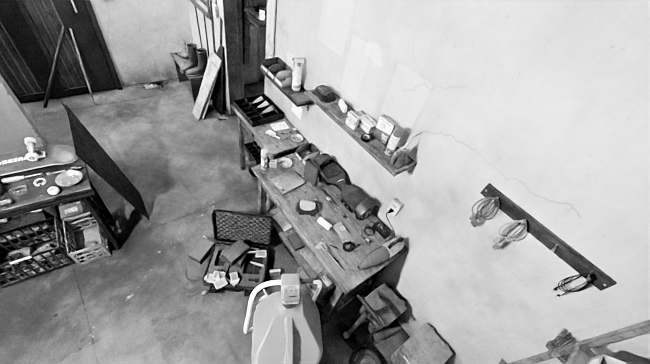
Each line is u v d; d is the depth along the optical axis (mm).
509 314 1575
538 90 1110
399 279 2250
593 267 1166
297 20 2094
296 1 2028
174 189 2955
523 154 1233
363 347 2247
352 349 2269
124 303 2192
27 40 3007
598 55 948
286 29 2237
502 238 1395
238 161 3378
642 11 844
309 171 2199
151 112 3656
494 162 1342
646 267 1046
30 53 3087
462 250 1670
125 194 2415
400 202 1920
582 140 1060
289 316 1720
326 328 2343
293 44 2236
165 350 2046
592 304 1231
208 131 3620
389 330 2425
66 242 2213
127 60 3723
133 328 2097
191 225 2724
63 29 3103
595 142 1033
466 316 1832
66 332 2009
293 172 2281
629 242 1059
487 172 1386
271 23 2369
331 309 2108
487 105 1276
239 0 2993
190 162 3232
